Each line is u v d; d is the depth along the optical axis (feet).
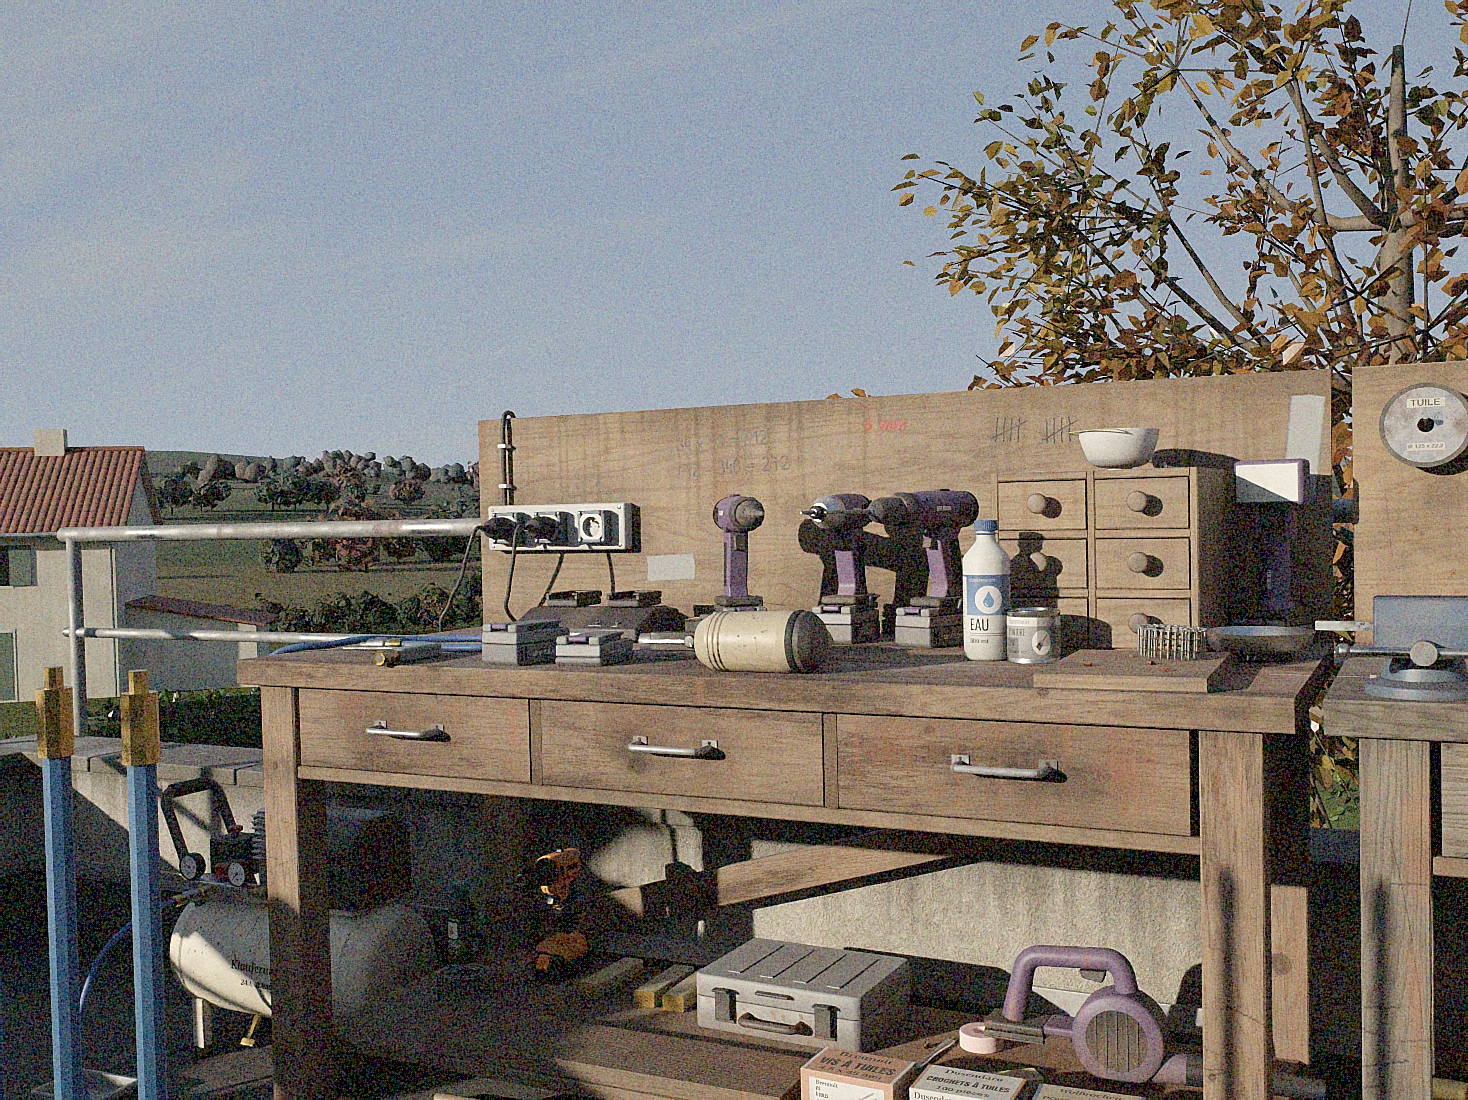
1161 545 6.511
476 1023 7.522
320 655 7.616
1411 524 6.895
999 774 5.560
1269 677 5.758
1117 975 6.774
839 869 8.337
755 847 8.816
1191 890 7.642
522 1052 7.100
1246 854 5.271
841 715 5.995
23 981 10.903
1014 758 5.664
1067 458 7.634
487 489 9.362
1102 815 5.515
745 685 6.132
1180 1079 6.643
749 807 6.214
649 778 6.430
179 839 9.397
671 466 8.731
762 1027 7.306
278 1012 7.496
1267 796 5.361
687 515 8.693
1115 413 7.511
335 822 8.887
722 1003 7.512
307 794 7.462
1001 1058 7.111
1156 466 7.427
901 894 8.392
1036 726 5.620
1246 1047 5.296
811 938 8.666
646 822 9.123
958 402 7.896
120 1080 8.724
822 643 6.241
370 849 8.815
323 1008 7.558
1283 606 6.888
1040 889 8.014
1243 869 5.278
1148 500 6.466
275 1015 7.507
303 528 11.431
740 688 6.144
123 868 11.336
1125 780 5.470
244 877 8.991
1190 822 5.375
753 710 6.183
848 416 8.194
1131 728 5.456
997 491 6.888
